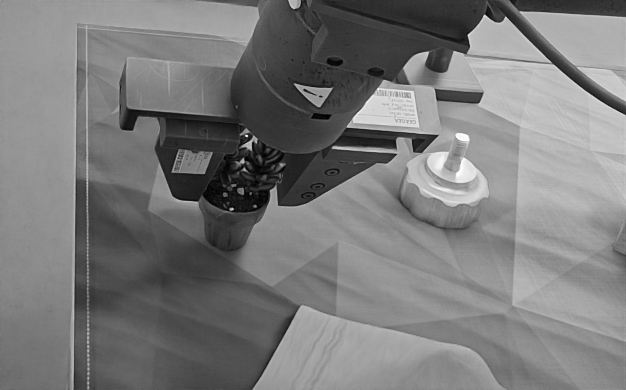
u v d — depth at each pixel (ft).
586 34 7.518
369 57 1.140
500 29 7.278
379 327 1.656
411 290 1.773
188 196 1.659
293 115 1.327
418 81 2.314
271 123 1.362
